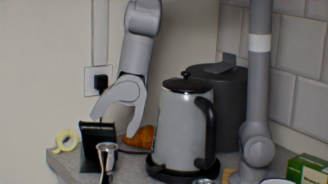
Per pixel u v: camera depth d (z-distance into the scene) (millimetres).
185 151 1076
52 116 1276
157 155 1110
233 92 1232
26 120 1238
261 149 985
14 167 1254
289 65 1275
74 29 1246
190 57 1479
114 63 1337
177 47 1442
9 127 1218
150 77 1416
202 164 1043
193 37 1465
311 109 1231
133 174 1130
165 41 1412
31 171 1284
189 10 1431
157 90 1442
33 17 1179
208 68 1298
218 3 1484
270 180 961
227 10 1456
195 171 1089
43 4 1184
